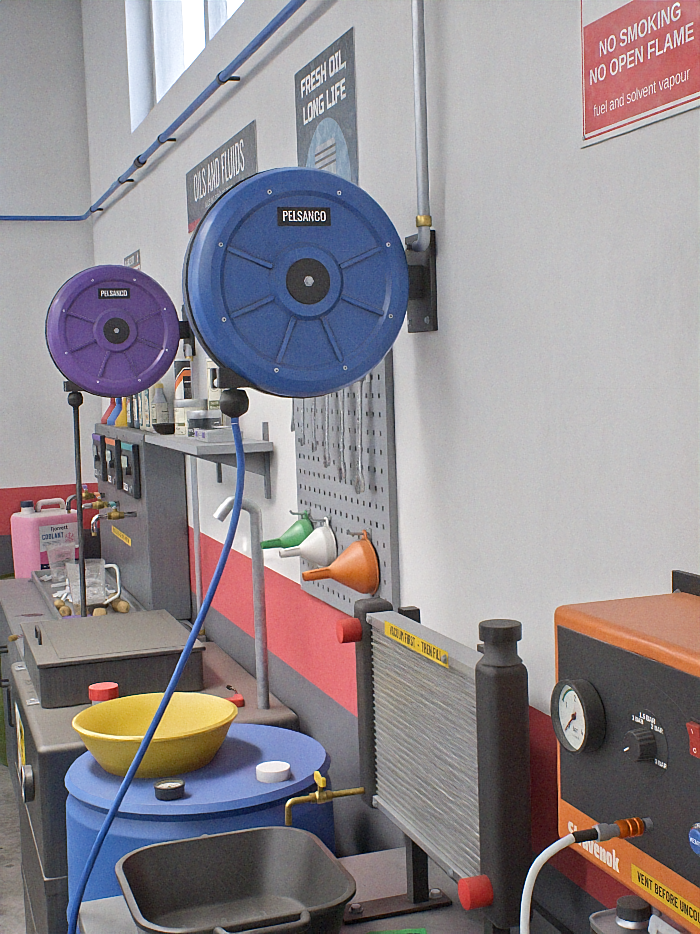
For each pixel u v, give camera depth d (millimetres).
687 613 1373
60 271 6292
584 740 1336
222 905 2179
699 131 1452
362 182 2537
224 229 2069
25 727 3272
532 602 1930
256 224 2094
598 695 1348
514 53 1876
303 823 2489
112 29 5375
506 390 1971
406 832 1999
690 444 1507
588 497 1747
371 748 2143
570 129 1732
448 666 1818
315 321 2141
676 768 1218
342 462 2620
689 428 1507
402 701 2000
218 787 2479
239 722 3061
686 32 1457
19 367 6258
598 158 1667
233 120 3499
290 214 2111
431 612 2325
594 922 1480
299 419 3001
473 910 2133
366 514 2584
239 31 3379
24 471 6302
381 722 2110
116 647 3370
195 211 4014
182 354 4372
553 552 1855
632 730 1260
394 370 2430
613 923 1484
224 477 3872
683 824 1212
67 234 6291
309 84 2818
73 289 4014
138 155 4613
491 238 1989
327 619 2944
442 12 2115
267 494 3355
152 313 4105
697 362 1483
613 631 1325
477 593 2123
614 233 1640
